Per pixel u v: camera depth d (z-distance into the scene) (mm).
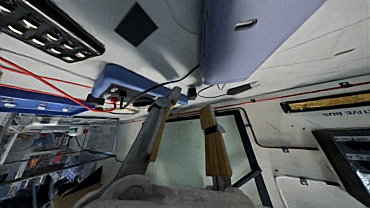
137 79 128
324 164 180
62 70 116
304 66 141
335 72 165
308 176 186
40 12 54
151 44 89
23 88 150
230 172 70
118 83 109
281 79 178
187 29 77
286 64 133
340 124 181
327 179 174
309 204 178
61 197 484
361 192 137
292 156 204
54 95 181
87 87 156
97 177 613
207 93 227
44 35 62
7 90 142
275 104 240
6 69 104
